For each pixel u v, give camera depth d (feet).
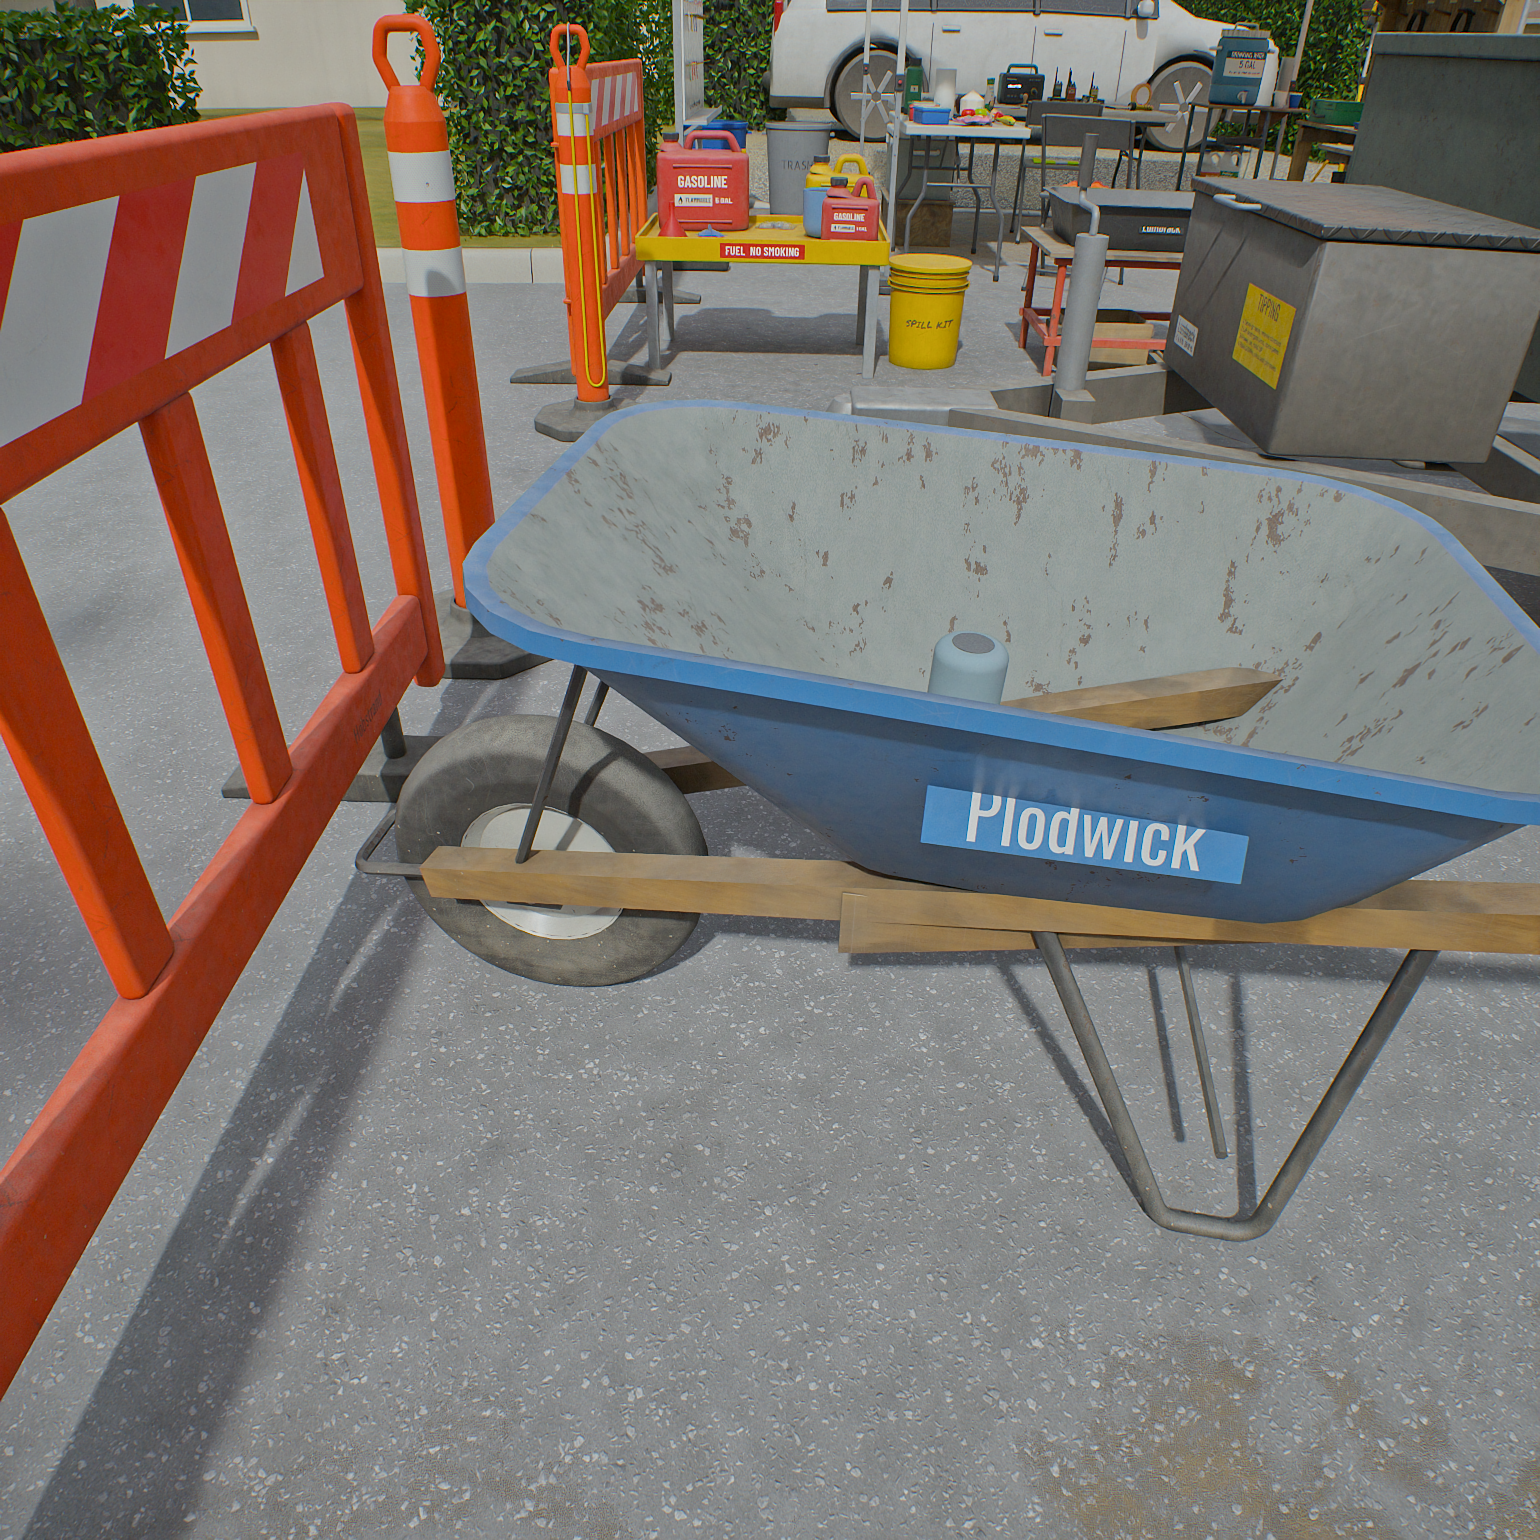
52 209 2.870
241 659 4.086
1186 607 4.303
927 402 6.188
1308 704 3.991
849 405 6.256
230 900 4.002
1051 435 5.936
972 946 3.655
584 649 2.643
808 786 3.099
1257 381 5.599
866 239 12.417
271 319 4.173
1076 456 4.242
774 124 23.782
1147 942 3.525
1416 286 4.994
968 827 2.949
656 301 12.762
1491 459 6.009
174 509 3.659
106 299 3.131
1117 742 2.503
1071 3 29.884
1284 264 5.291
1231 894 3.104
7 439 2.745
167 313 3.454
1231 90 22.866
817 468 4.330
